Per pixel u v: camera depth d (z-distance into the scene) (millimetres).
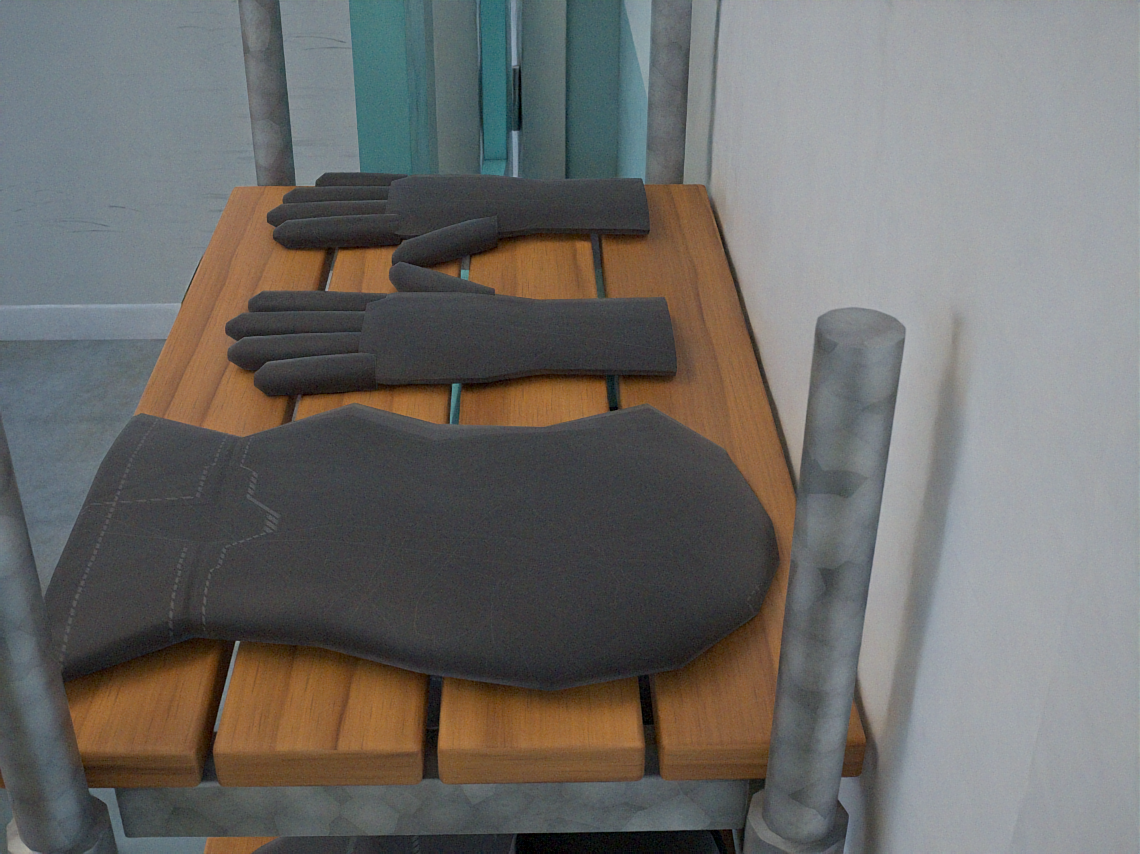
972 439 424
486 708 549
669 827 561
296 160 3396
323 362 744
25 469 3100
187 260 3520
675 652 550
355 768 534
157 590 568
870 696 554
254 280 864
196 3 3197
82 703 548
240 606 561
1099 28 326
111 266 3521
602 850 720
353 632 551
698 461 655
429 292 814
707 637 562
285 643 564
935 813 465
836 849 522
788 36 710
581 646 542
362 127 1023
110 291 3556
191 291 851
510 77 1928
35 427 3248
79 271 3525
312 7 3210
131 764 530
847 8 580
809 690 484
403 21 983
